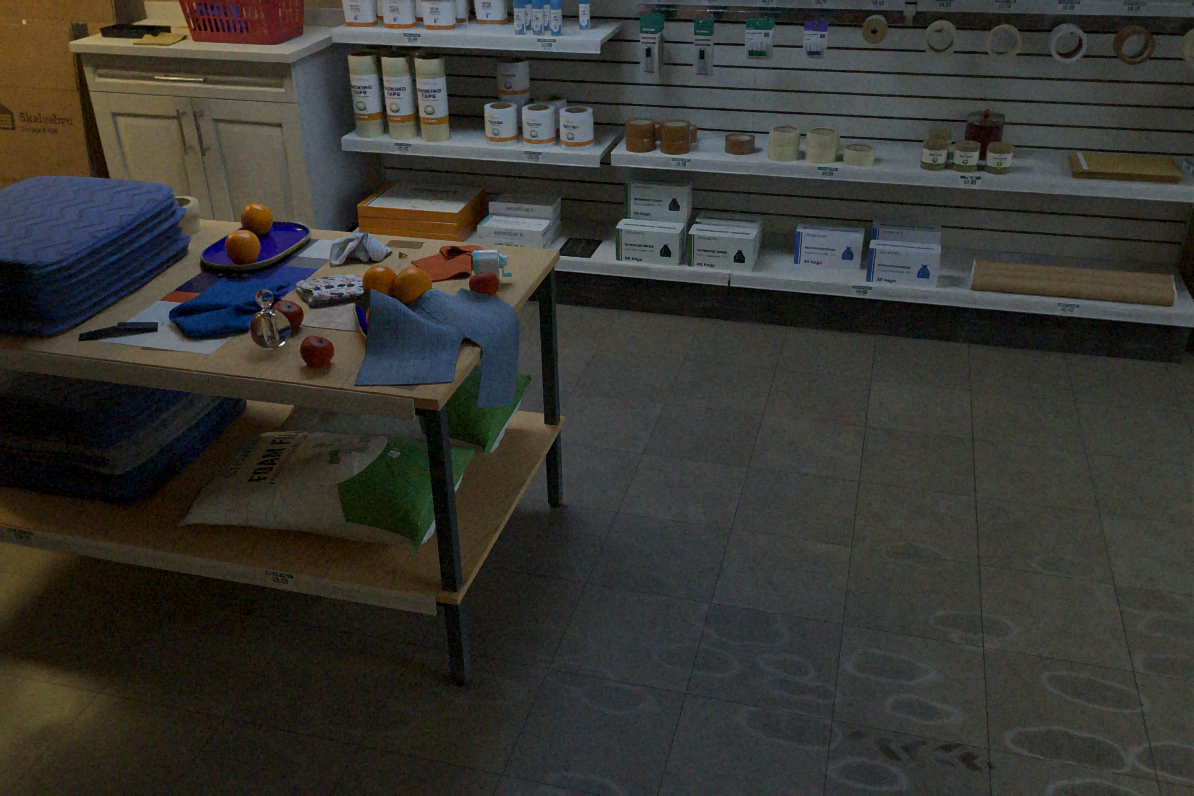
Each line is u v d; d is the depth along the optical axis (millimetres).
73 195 2546
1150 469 3080
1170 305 3549
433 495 2148
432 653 2476
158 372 2159
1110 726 2255
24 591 2697
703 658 2446
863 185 3998
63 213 2444
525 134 3920
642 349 3787
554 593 2651
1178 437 3226
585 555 2780
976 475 3068
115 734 2283
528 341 3857
